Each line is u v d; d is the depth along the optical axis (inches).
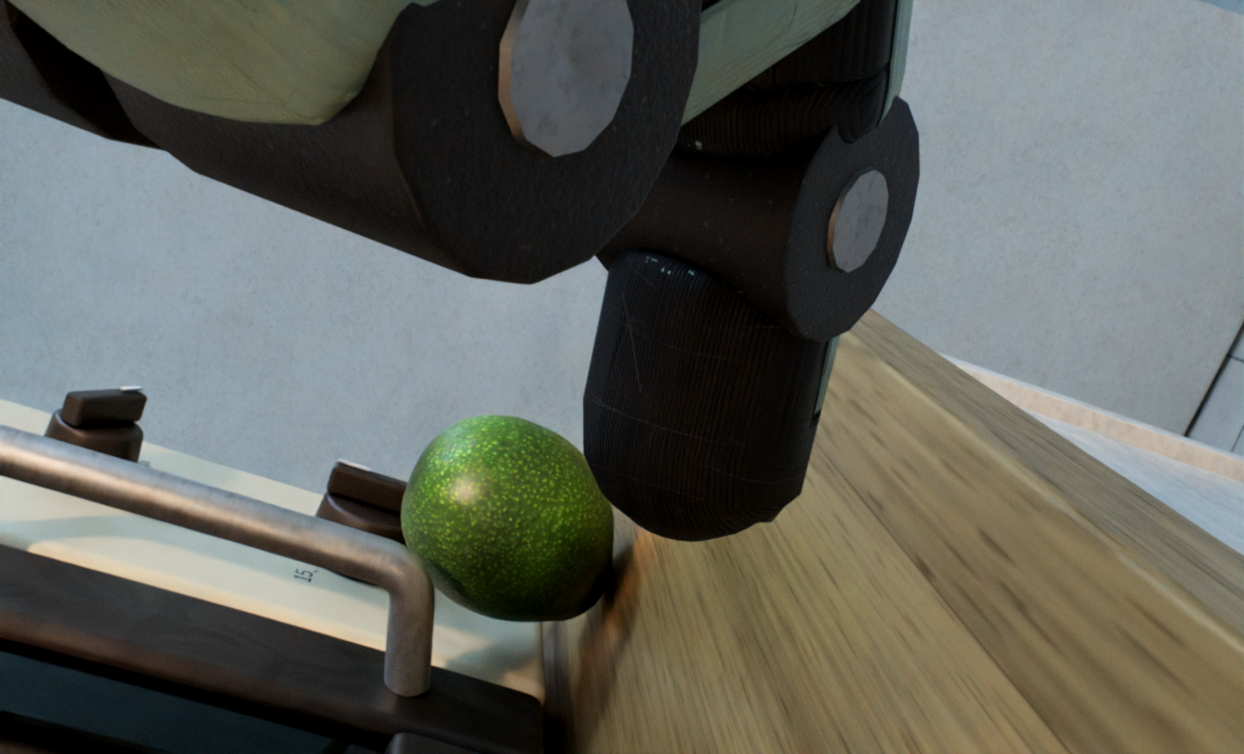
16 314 67.52
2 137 65.17
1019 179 68.12
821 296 5.05
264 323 68.23
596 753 16.61
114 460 15.91
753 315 5.00
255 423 69.66
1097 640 6.90
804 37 3.54
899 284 69.32
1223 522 18.50
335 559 16.13
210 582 17.72
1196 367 71.36
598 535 17.55
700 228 4.95
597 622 19.15
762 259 4.81
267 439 69.93
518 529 16.76
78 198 66.10
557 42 2.61
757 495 5.28
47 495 18.62
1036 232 68.93
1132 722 6.42
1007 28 66.05
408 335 68.77
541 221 2.76
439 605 19.52
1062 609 7.30
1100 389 71.45
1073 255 69.36
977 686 7.92
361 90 2.40
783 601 11.66
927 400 10.06
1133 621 6.66
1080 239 69.14
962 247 68.95
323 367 69.01
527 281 2.79
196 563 18.12
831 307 5.14
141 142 3.39
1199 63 67.02
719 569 13.93
